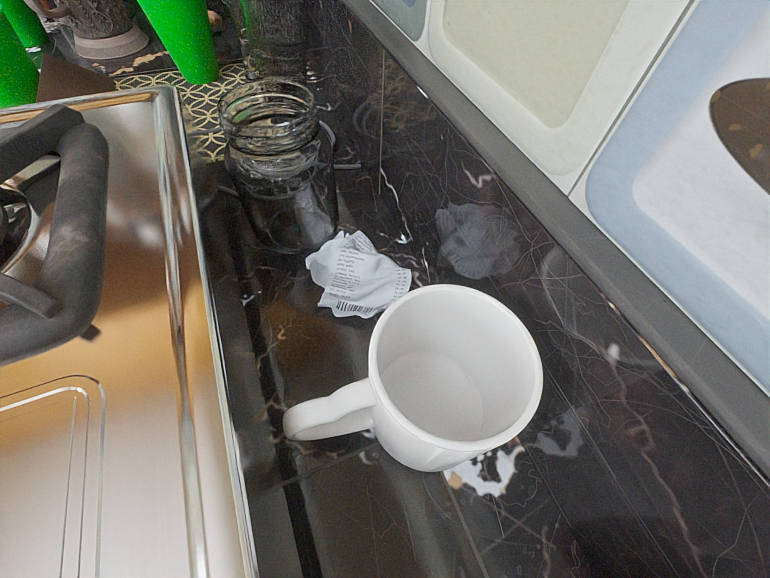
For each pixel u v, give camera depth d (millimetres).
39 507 117
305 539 195
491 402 211
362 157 381
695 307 113
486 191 180
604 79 120
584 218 145
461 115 188
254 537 115
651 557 145
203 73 463
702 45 92
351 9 284
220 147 396
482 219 191
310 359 256
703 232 106
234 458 126
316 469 215
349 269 285
